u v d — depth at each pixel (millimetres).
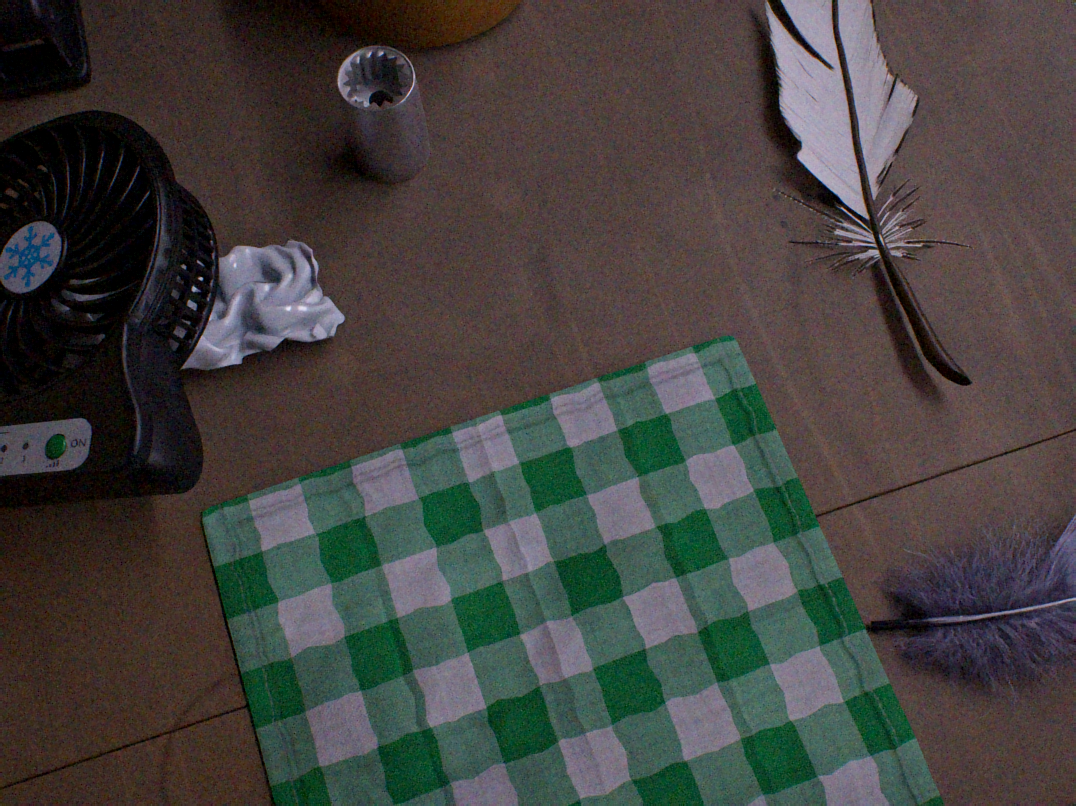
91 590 363
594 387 387
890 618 363
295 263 392
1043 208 414
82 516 371
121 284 337
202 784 343
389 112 373
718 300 400
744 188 416
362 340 394
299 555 366
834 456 381
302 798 341
